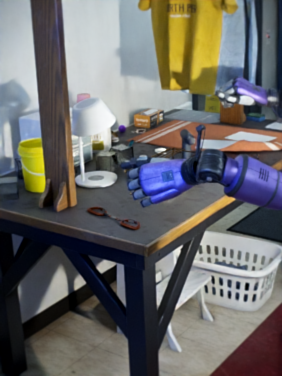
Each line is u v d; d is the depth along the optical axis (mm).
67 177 2732
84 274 2742
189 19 3342
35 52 2636
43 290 3620
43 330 3642
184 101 4488
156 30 3472
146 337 2652
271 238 4629
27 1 3191
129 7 3843
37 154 2895
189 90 3399
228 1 3144
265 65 5411
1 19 3077
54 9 2519
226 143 3538
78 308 3853
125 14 3823
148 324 2648
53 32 2554
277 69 5611
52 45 2576
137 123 3949
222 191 2877
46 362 3354
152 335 2687
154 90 4181
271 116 5655
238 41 3503
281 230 4749
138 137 3724
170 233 2491
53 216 2688
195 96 4570
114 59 3807
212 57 3326
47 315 3673
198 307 3808
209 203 2751
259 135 3658
